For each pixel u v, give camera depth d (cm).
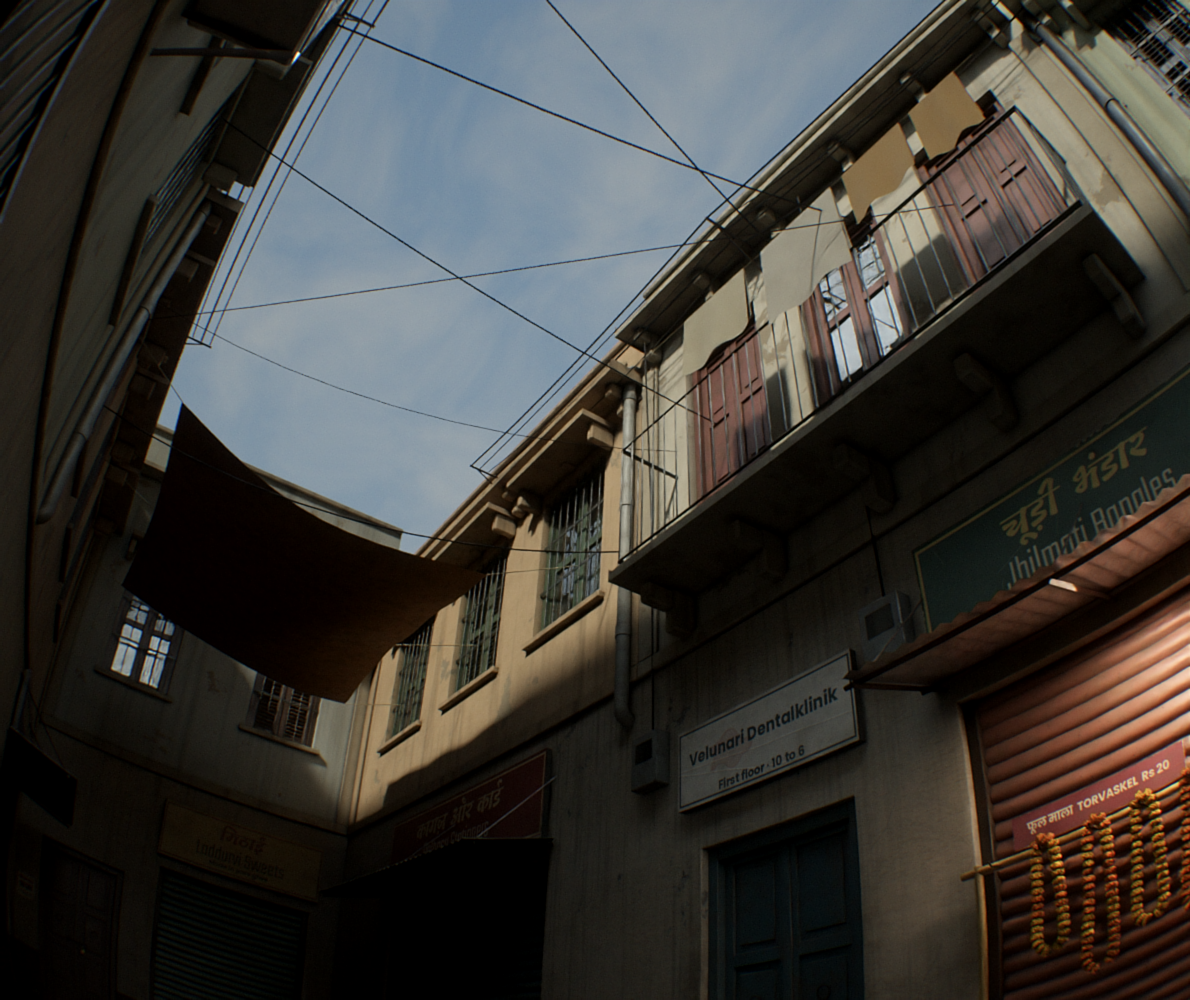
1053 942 214.6
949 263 407.4
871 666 281.3
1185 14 285.2
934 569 339.9
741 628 440.8
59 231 202.8
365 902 713.6
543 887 505.8
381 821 750.8
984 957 239.9
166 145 301.3
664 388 614.3
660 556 457.2
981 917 249.7
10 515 293.4
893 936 285.3
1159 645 249.0
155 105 241.1
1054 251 293.2
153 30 172.4
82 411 389.3
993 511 324.2
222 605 617.4
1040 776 270.5
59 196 184.1
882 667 279.2
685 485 540.7
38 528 366.7
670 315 631.4
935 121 382.2
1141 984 186.6
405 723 797.4
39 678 608.3
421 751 731.8
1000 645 294.0
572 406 661.1
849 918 318.2
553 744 551.2
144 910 637.2
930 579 339.7
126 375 554.5
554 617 644.0
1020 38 403.7
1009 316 320.6
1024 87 395.2
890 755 327.7
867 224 496.9
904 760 320.6
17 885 551.5
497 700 644.5
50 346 260.9
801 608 408.8
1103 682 263.7
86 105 163.0
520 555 712.5
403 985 603.5
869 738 340.8
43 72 115.6
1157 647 249.3
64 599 688.0
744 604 440.7
